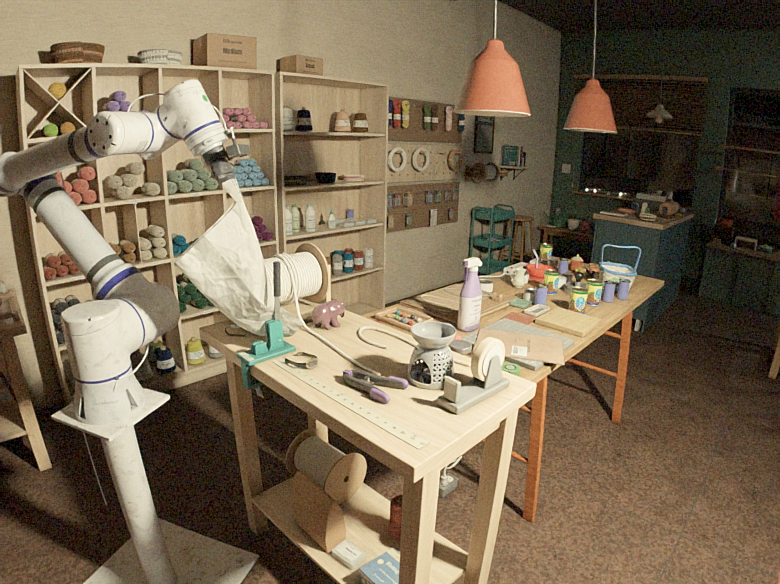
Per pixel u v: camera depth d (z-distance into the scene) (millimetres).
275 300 1235
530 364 1448
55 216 1225
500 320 1814
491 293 2152
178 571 1463
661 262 3665
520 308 2007
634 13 4254
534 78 5242
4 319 1737
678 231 3965
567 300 2123
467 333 1734
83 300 2448
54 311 2184
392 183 3998
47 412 2359
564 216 5843
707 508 1739
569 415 2525
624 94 5113
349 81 3056
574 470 2067
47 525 1581
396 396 1060
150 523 1296
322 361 1223
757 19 3612
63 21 1992
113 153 951
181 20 2441
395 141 3905
